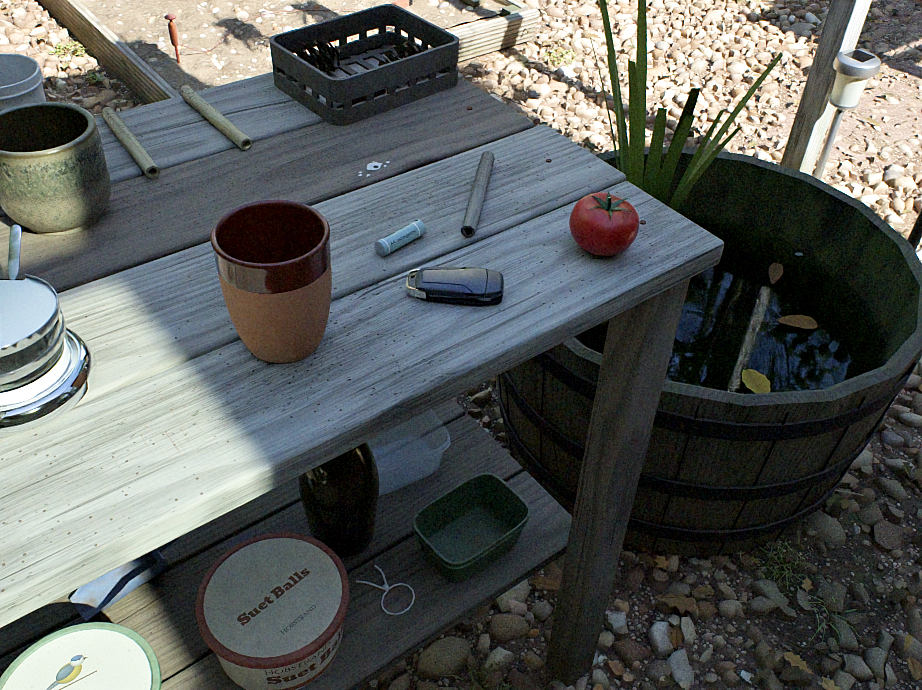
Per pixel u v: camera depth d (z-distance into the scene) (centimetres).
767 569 146.3
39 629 102.9
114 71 264.5
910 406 175.4
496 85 270.3
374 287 73.9
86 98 256.8
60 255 75.6
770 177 162.9
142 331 68.9
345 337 69.2
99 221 79.4
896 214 226.2
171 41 248.3
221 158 88.0
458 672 131.5
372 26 105.2
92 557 54.3
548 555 112.3
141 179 84.7
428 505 110.3
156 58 256.5
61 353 62.9
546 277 75.7
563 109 262.4
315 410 63.3
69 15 280.3
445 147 91.1
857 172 240.3
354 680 99.4
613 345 88.8
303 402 63.9
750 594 143.0
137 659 87.7
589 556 108.6
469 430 127.5
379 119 95.0
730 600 140.5
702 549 144.2
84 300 71.4
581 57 285.4
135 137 88.3
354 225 80.4
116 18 273.0
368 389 65.1
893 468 162.7
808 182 159.3
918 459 164.4
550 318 71.7
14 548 54.2
